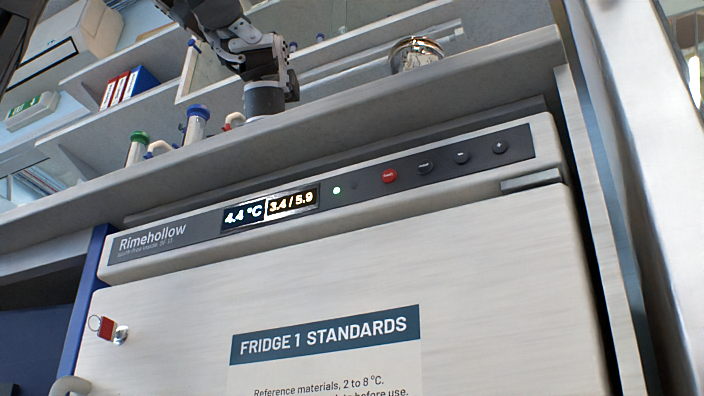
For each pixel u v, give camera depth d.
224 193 0.748
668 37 0.519
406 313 0.521
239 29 0.821
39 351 0.886
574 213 0.508
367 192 0.608
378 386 0.498
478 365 0.468
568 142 0.665
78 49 2.542
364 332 0.530
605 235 0.460
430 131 0.641
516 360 0.455
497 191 0.564
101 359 0.671
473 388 0.460
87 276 0.797
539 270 0.483
